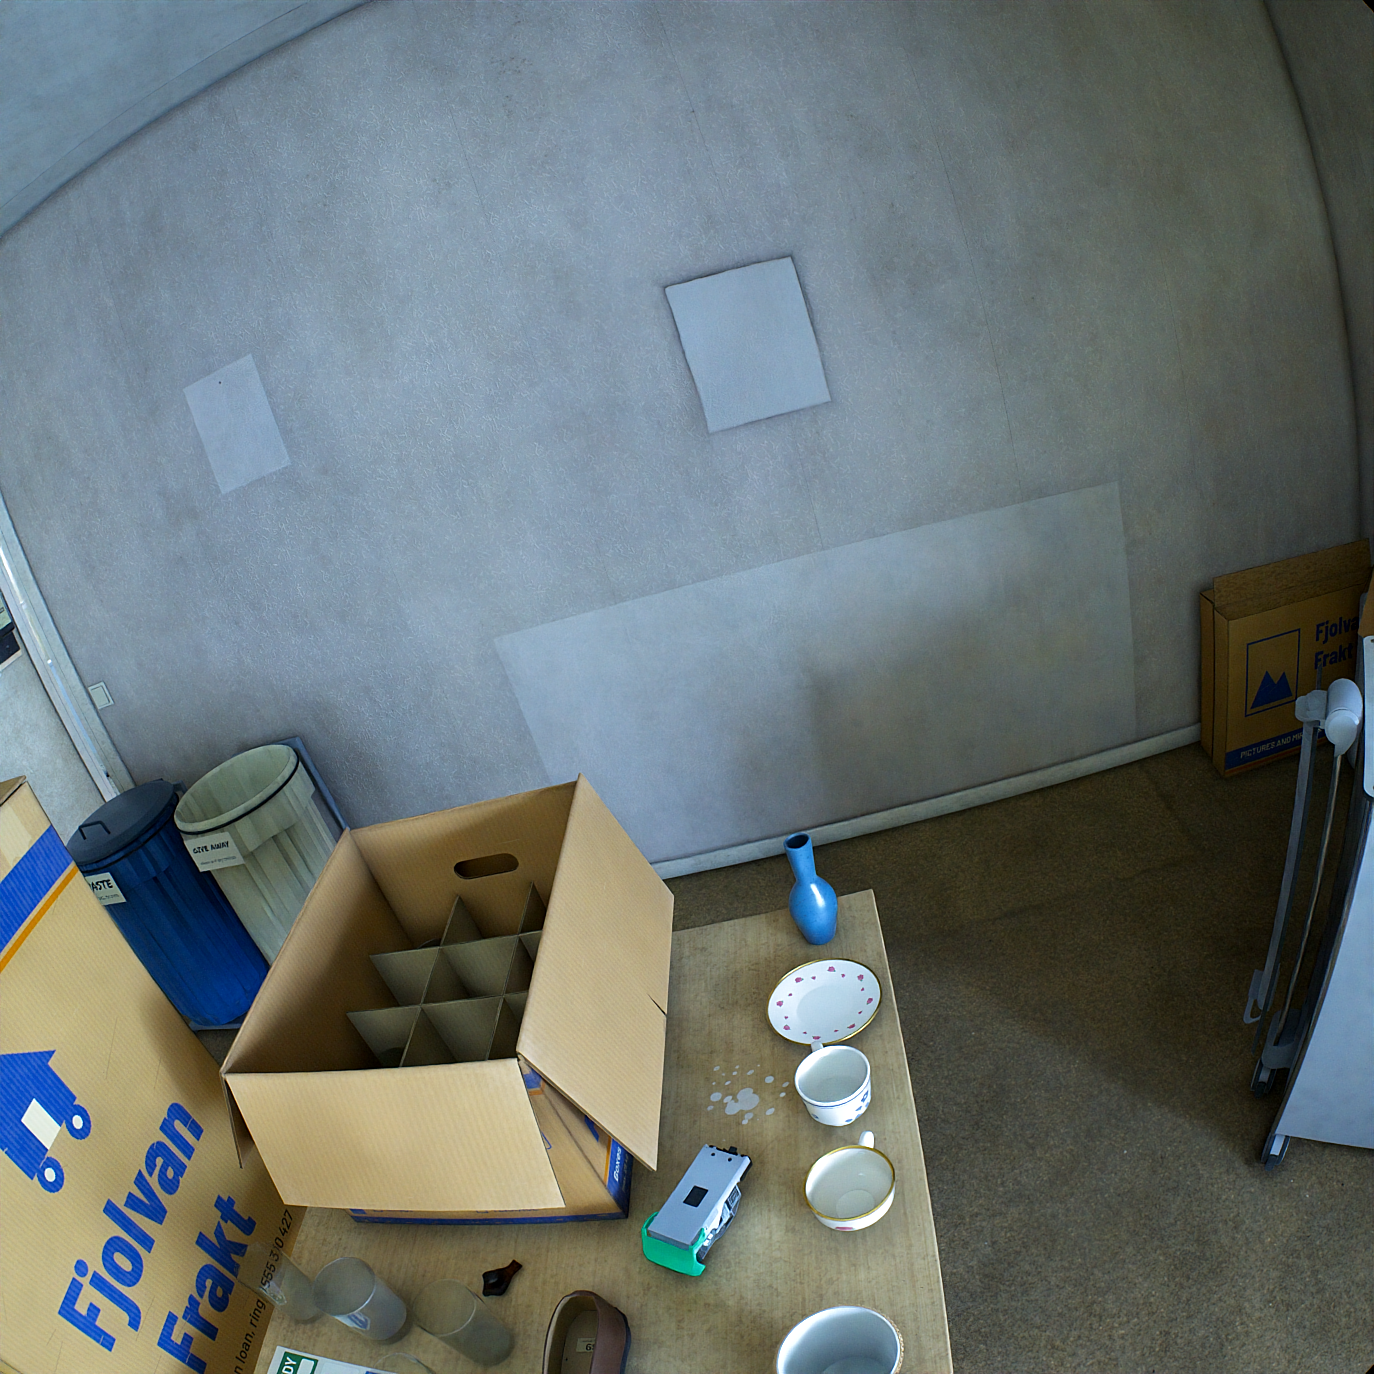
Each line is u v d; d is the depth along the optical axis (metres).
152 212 1.815
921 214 1.772
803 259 1.848
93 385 2.035
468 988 1.132
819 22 1.571
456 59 1.653
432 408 2.055
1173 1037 1.520
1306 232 1.621
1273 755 2.081
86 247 1.850
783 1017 1.024
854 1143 0.838
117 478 2.159
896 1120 0.846
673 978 1.159
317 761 2.530
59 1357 0.563
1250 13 1.343
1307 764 0.995
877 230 1.801
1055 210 1.725
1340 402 1.820
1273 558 2.053
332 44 1.624
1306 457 1.909
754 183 1.774
